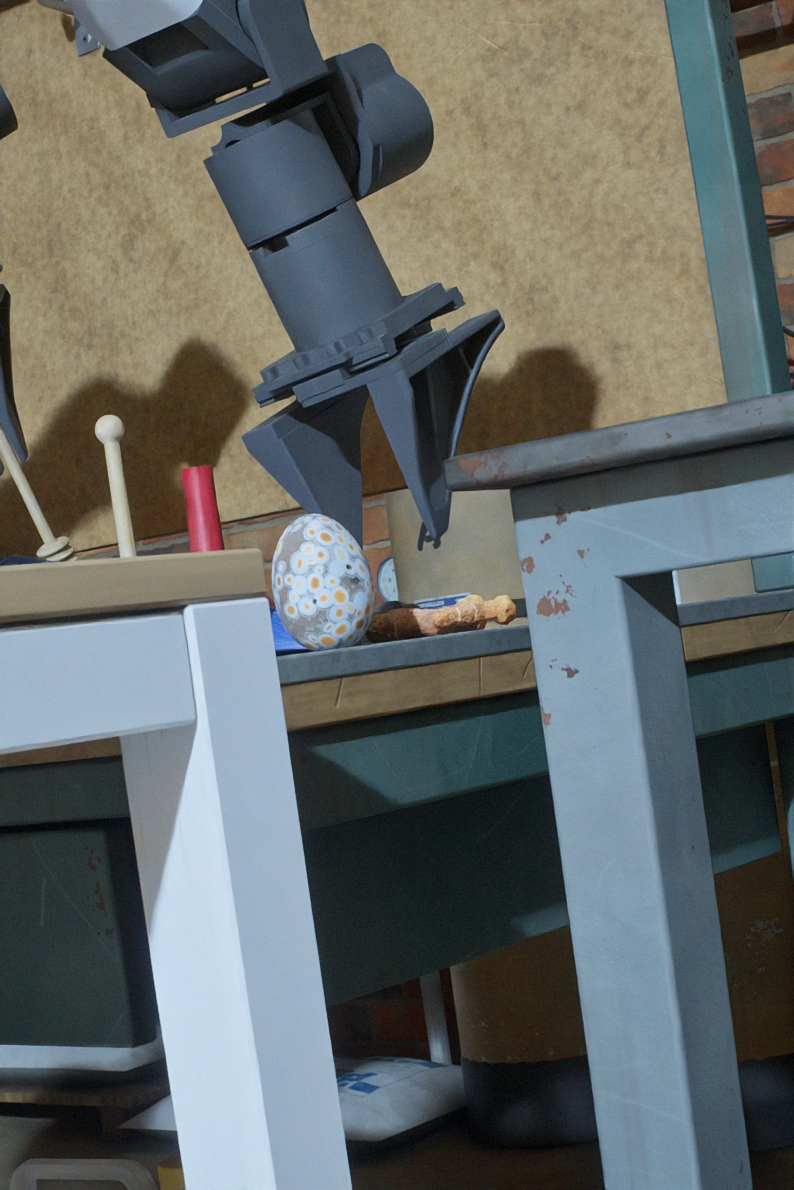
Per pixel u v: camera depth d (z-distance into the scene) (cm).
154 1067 386.2
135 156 153.5
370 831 94.8
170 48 99.0
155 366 153.6
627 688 74.7
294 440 103.7
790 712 118.9
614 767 75.2
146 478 154.8
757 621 116.0
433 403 100.9
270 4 98.1
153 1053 385.2
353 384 99.6
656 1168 75.1
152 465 154.4
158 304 153.1
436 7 137.1
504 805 103.0
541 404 134.4
